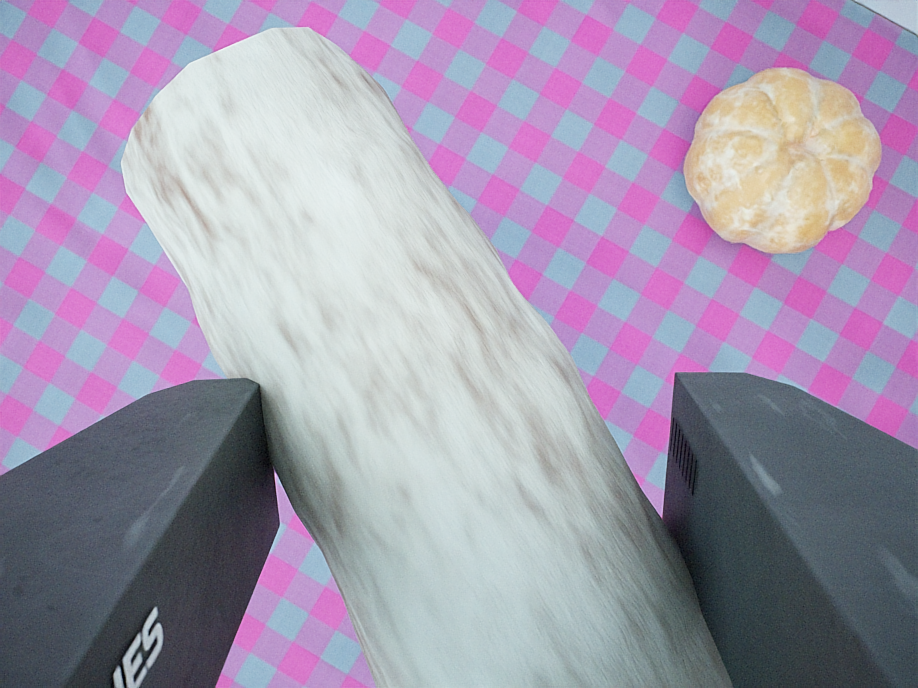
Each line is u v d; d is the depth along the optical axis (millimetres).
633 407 269
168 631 73
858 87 272
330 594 270
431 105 276
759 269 270
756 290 270
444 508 91
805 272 270
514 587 88
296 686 269
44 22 281
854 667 58
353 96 117
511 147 274
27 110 280
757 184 232
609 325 271
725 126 237
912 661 55
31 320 277
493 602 88
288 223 102
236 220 106
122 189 278
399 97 276
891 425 267
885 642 57
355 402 96
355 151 108
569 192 273
